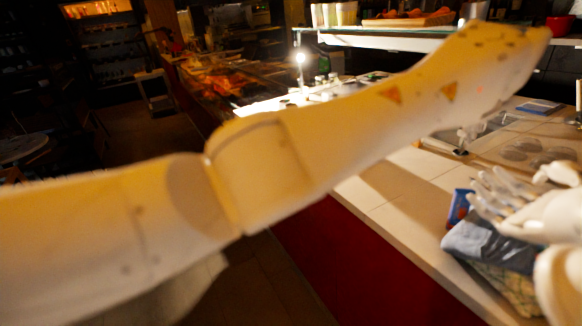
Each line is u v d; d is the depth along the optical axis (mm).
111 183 179
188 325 1432
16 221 142
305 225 1199
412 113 269
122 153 3466
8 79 5018
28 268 138
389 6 3385
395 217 688
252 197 218
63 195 162
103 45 5349
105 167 3177
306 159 225
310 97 1612
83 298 156
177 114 4589
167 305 1547
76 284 151
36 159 2445
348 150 240
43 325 149
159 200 183
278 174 216
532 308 444
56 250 146
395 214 697
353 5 1185
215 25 6597
